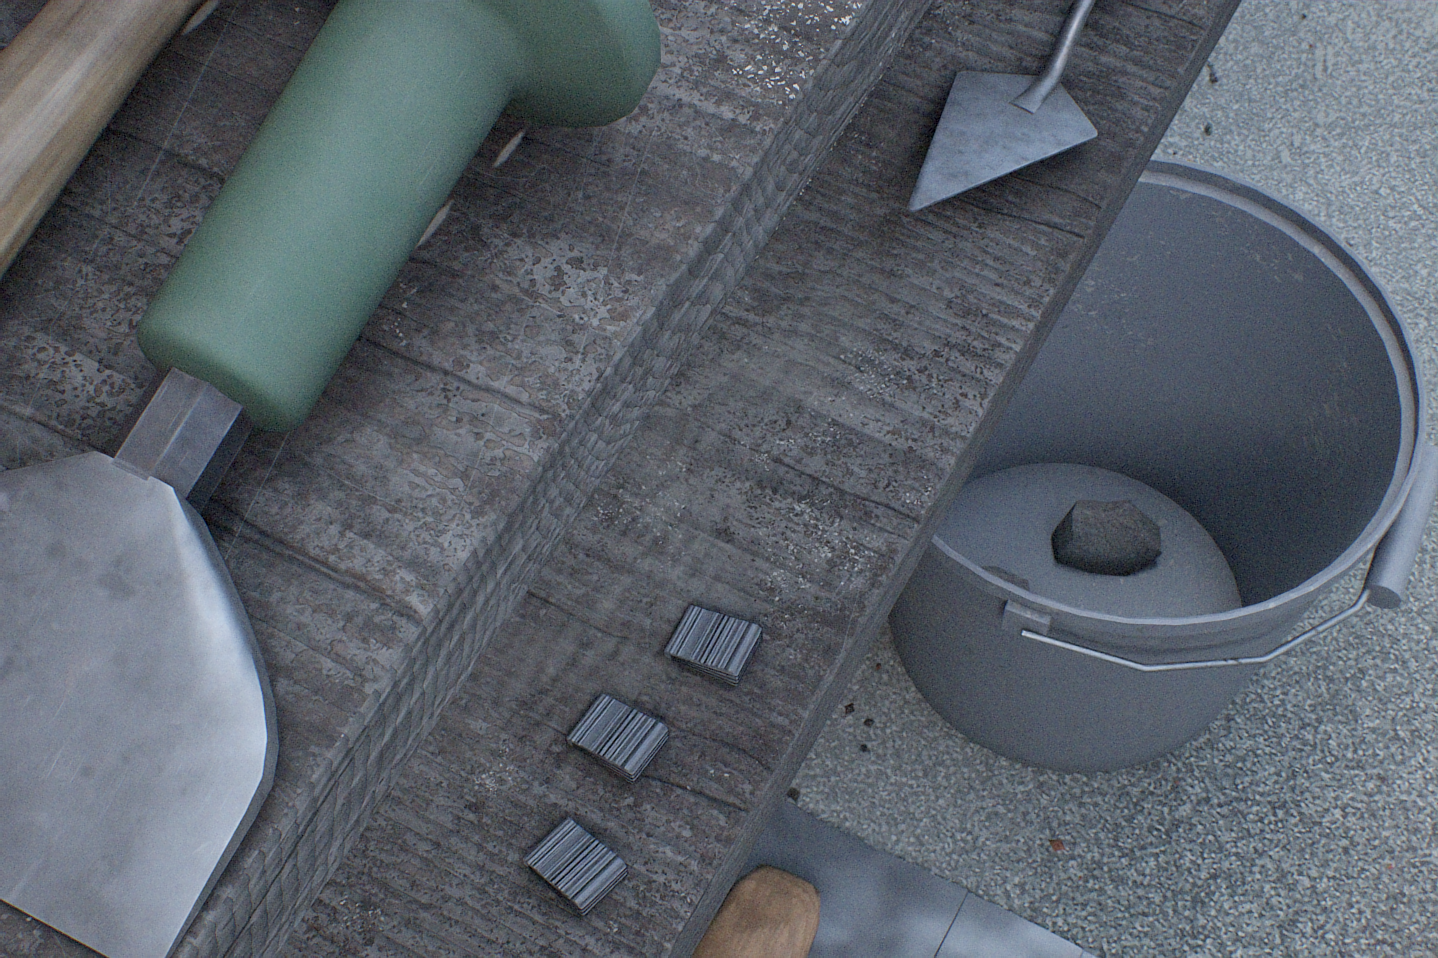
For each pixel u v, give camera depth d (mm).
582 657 790
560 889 731
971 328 874
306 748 383
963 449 844
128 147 461
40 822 368
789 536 819
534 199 454
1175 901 1272
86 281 441
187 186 455
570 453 432
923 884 1272
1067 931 1262
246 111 467
